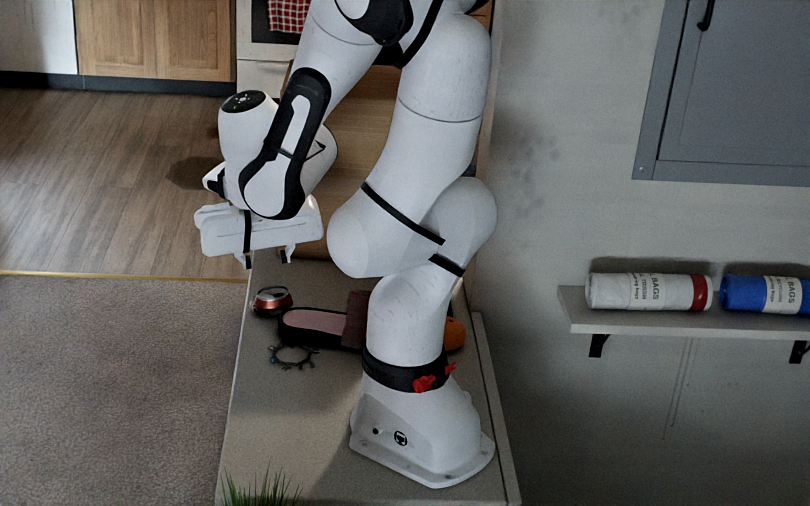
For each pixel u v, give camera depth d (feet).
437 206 4.544
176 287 12.003
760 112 5.623
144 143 15.518
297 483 4.762
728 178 5.828
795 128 5.678
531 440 6.670
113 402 10.070
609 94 5.571
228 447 4.949
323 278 6.393
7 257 12.336
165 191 14.159
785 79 5.540
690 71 5.499
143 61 16.766
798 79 5.543
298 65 4.594
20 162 14.650
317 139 5.103
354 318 5.637
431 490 4.782
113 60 16.751
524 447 6.694
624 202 5.884
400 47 4.279
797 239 6.052
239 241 5.610
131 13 16.385
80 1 16.255
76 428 9.694
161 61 16.773
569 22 5.372
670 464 6.819
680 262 6.089
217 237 5.564
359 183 6.338
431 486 4.791
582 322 5.773
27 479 9.053
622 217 5.930
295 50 16.630
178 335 11.149
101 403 10.044
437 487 4.794
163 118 16.417
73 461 9.295
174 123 16.270
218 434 9.758
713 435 6.719
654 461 6.800
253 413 5.188
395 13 3.979
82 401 10.051
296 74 4.579
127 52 16.681
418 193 4.331
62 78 17.186
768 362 6.462
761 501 7.010
